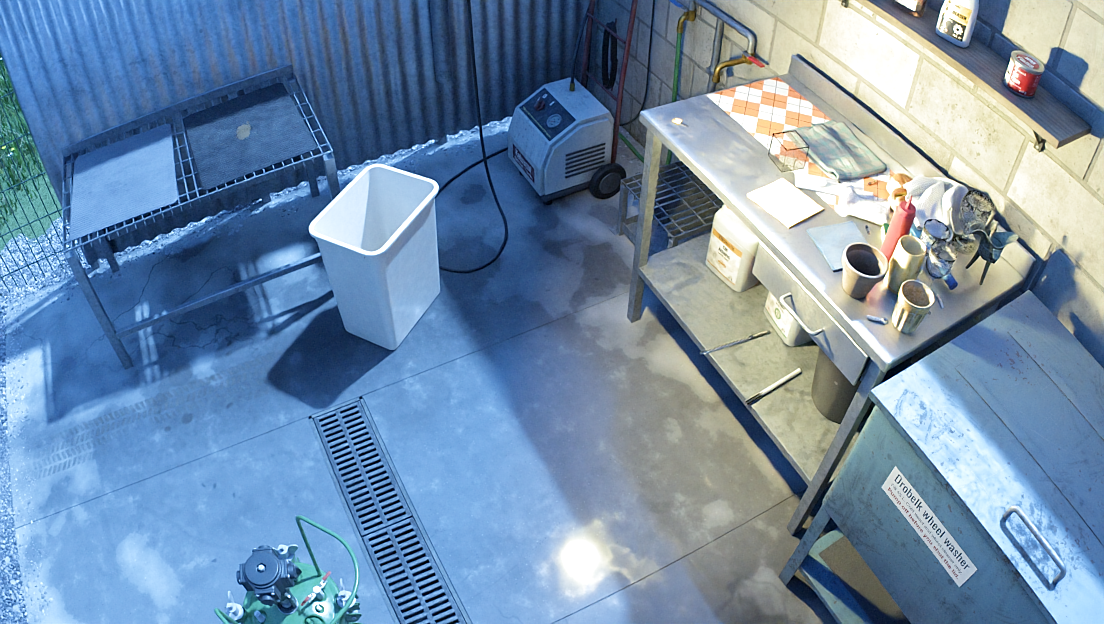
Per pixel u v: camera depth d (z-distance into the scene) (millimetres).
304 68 2966
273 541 2285
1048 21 1512
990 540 1310
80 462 2430
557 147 3079
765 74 2630
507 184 3420
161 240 3196
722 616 2144
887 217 1971
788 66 2502
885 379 2253
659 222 2863
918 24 1762
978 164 1910
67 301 2950
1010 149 1785
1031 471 1397
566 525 2354
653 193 2464
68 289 2998
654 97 3359
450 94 3403
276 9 2726
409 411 2629
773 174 2084
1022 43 1615
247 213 3304
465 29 3206
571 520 2365
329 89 3088
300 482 2432
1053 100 1568
